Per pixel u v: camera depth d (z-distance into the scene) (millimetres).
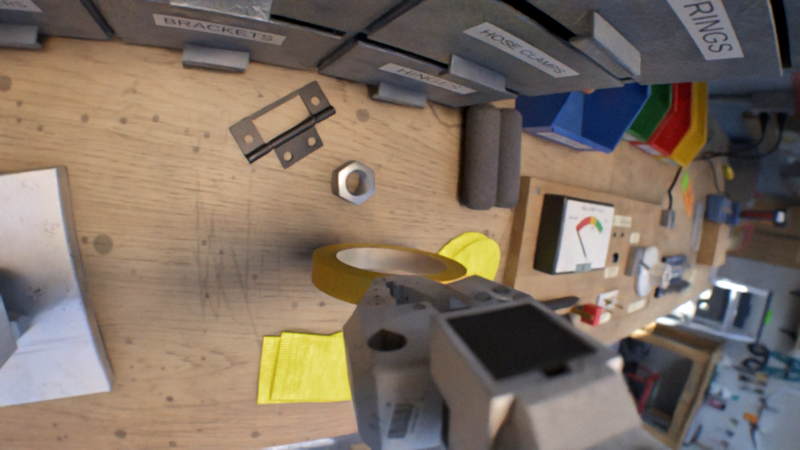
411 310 123
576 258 386
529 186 372
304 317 281
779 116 573
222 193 236
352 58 212
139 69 192
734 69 114
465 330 79
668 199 666
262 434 273
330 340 291
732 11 79
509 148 330
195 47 189
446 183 335
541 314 83
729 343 2219
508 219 386
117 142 192
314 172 269
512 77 207
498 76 202
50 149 168
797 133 634
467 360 66
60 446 181
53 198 161
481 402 59
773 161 1148
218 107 225
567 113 414
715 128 881
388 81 258
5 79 144
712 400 2181
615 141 391
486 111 309
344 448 1397
